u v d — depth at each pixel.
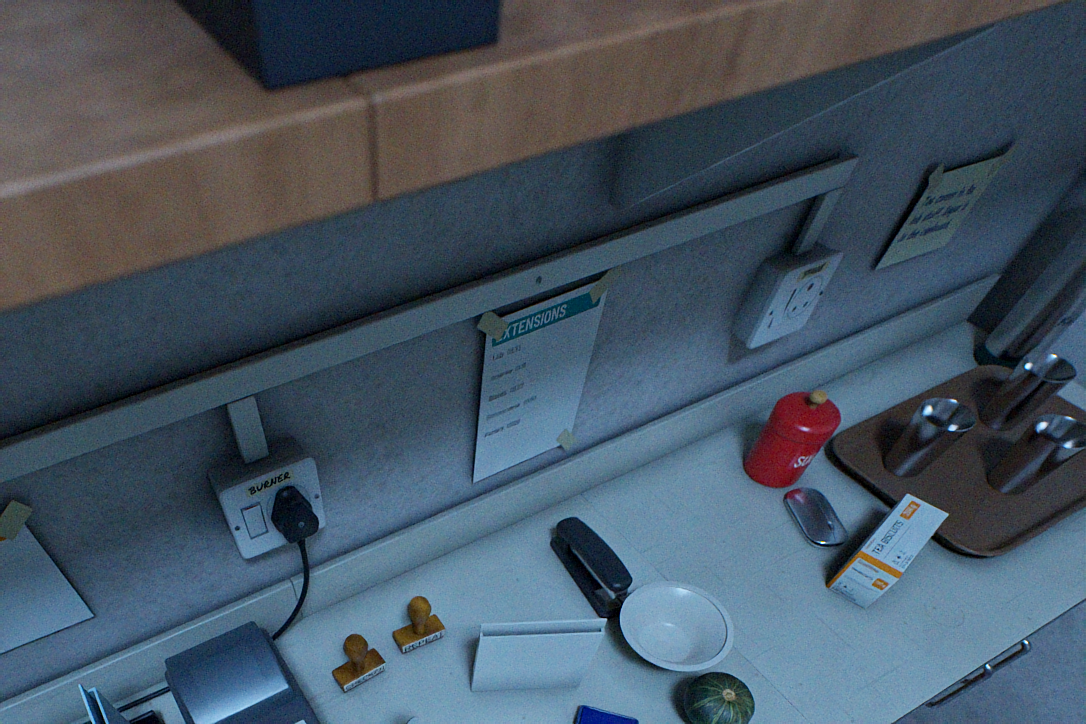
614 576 0.712
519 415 0.678
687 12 0.190
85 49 0.182
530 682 0.694
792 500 0.830
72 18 0.195
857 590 0.746
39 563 0.523
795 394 0.800
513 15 0.191
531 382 0.648
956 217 0.800
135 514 0.543
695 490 0.857
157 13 0.196
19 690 0.638
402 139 0.175
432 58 0.175
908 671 0.714
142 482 0.521
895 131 0.639
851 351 0.924
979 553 0.769
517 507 0.804
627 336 0.679
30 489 0.478
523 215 0.505
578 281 0.586
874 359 0.982
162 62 0.177
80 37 0.187
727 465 0.880
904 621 0.747
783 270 0.681
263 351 0.485
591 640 0.620
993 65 0.635
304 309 0.475
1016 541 0.778
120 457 0.494
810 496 0.821
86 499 0.508
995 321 1.042
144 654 0.667
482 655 0.637
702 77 0.205
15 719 0.646
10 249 0.151
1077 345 0.970
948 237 0.827
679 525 0.826
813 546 0.806
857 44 0.225
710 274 0.668
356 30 0.163
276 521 0.569
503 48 0.178
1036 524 0.808
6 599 0.535
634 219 0.562
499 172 0.467
